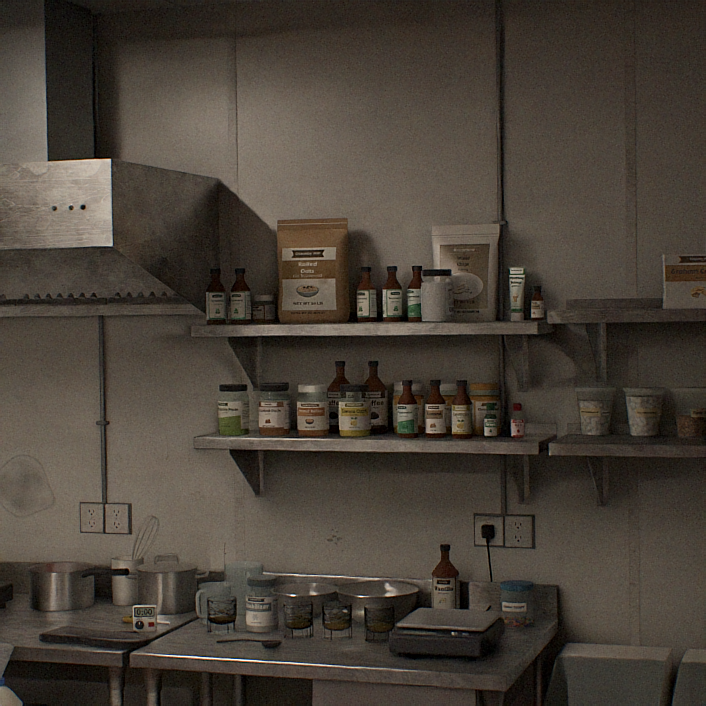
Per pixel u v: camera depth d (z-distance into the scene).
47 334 5.049
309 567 4.802
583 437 4.403
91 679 5.044
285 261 4.632
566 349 4.536
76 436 5.030
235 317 4.590
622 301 4.475
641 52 4.440
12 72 4.607
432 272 4.419
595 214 4.496
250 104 4.808
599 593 4.531
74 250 4.963
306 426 4.536
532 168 4.548
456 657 4.077
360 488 4.742
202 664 4.123
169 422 4.928
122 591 4.839
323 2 4.725
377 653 4.137
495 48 4.569
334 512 4.771
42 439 5.068
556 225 4.532
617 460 4.502
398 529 4.710
